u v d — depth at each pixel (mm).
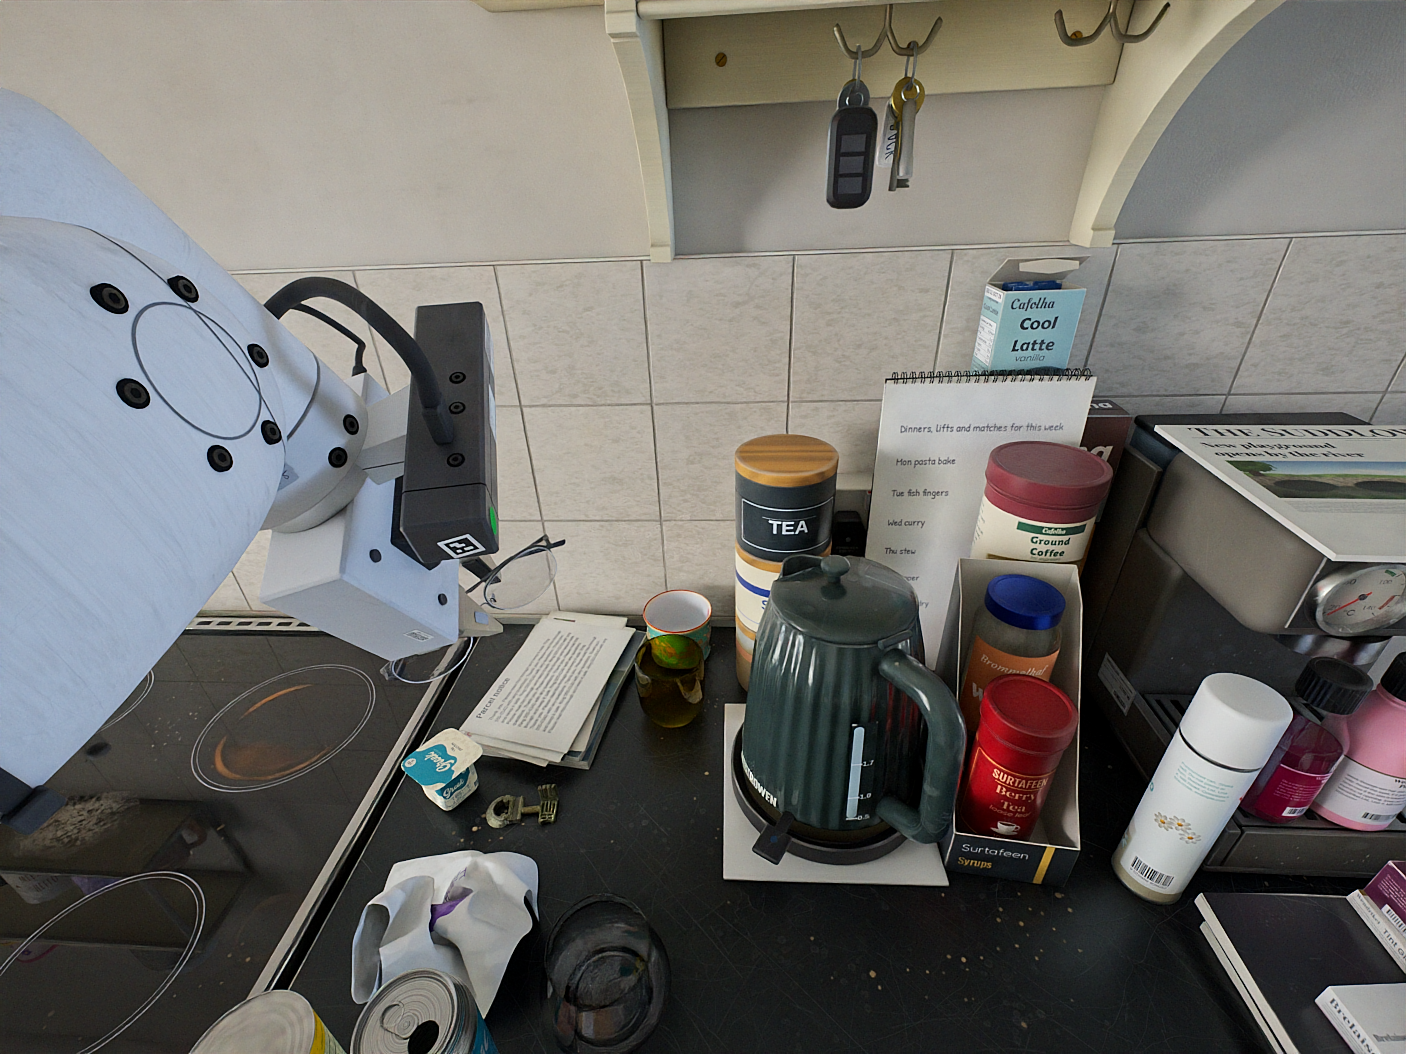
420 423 247
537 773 670
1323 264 597
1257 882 542
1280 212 585
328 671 799
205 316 135
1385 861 519
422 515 224
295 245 661
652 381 703
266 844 595
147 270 127
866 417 706
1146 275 613
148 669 115
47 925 538
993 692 517
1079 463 568
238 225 655
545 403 724
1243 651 616
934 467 649
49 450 98
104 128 617
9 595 90
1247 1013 462
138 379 115
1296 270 602
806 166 592
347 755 682
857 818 544
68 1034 468
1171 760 480
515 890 499
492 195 624
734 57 541
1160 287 617
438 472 235
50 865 586
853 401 699
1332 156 560
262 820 617
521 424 740
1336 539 398
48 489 97
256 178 631
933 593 723
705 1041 460
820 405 703
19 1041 465
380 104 591
